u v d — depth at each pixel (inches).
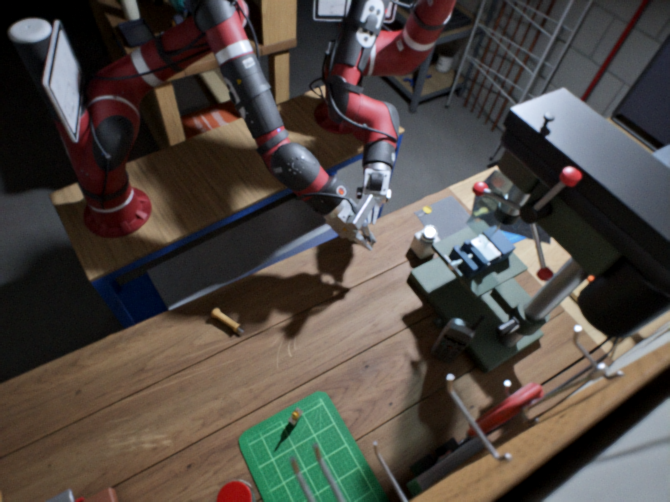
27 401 37.63
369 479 35.54
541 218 29.05
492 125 116.70
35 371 39.12
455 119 117.29
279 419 37.83
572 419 14.50
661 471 8.04
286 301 44.37
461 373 41.04
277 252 78.44
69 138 43.63
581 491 10.07
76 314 80.41
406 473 36.00
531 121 27.65
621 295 26.90
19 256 86.71
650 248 23.75
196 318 42.83
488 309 43.67
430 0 44.89
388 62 54.82
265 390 39.25
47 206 94.05
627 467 9.55
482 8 97.69
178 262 76.23
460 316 43.07
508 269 40.05
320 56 130.62
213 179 59.71
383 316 43.97
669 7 73.71
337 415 38.26
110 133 44.03
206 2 38.67
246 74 40.57
